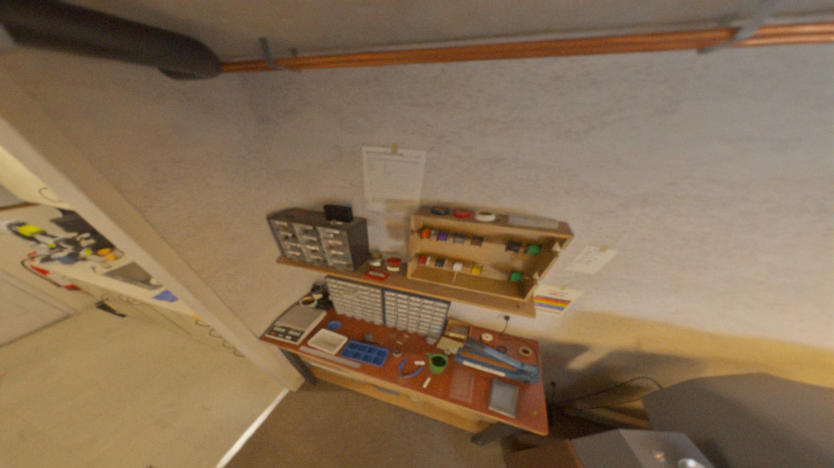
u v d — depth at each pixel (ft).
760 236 1.949
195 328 5.197
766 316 2.402
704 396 2.426
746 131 1.570
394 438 4.660
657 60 1.479
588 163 1.967
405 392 4.068
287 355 4.316
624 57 1.512
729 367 3.016
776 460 1.789
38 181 4.109
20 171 4.107
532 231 2.147
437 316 3.429
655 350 3.211
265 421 4.883
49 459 4.277
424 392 3.066
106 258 5.424
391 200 2.841
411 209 2.841
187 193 2.302
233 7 1.276
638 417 4.588
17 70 1.357
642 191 1.986
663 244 2.228
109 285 4.692
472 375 3.288
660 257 2.321
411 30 1.537
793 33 1.079
